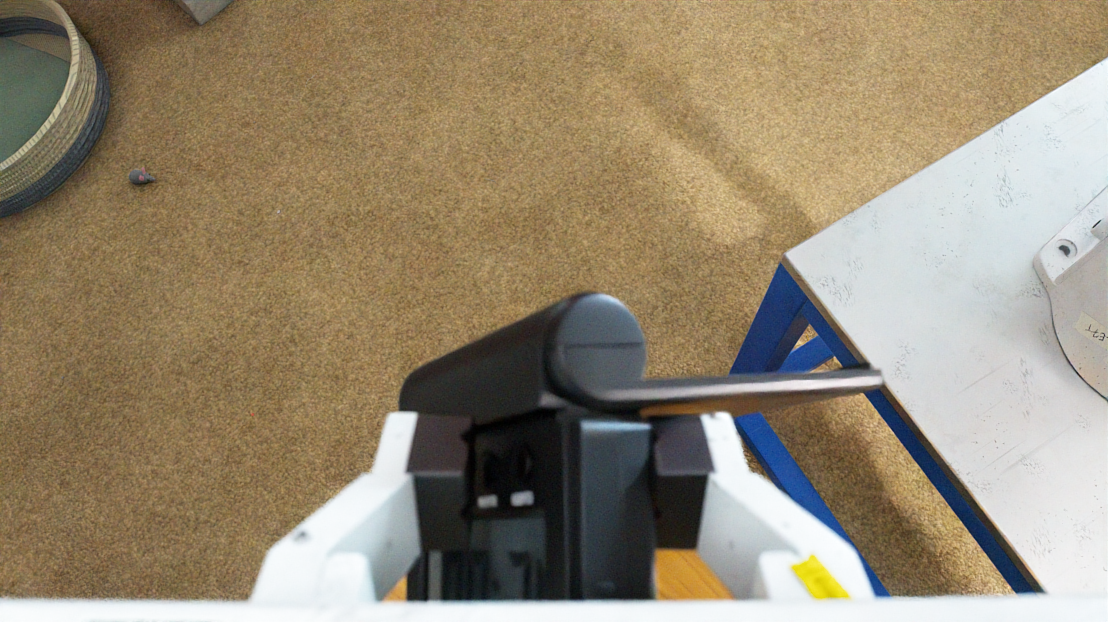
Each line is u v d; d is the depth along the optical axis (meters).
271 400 1.265
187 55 1.527
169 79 1.509
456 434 0.130
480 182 1.380
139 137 1.466
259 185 1.410
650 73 1.436
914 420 0.555
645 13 1.485
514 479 0.135
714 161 1.363
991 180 0.616
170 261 1.368
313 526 0.111
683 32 1.464
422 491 0.124
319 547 0.108
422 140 1.419
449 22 1.509
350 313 1.309
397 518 0.121
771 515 0.115
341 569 0.104
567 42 1.473
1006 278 0.586
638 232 1.325
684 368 1.237
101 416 1.276
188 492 1.221
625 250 1.315
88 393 1.291
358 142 1.427
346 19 1.530
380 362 1.275
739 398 0.144
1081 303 0.545
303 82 1.483
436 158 1.404
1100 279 0.525
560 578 0.119
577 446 0.122
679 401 0.136
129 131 1.473
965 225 0.604
